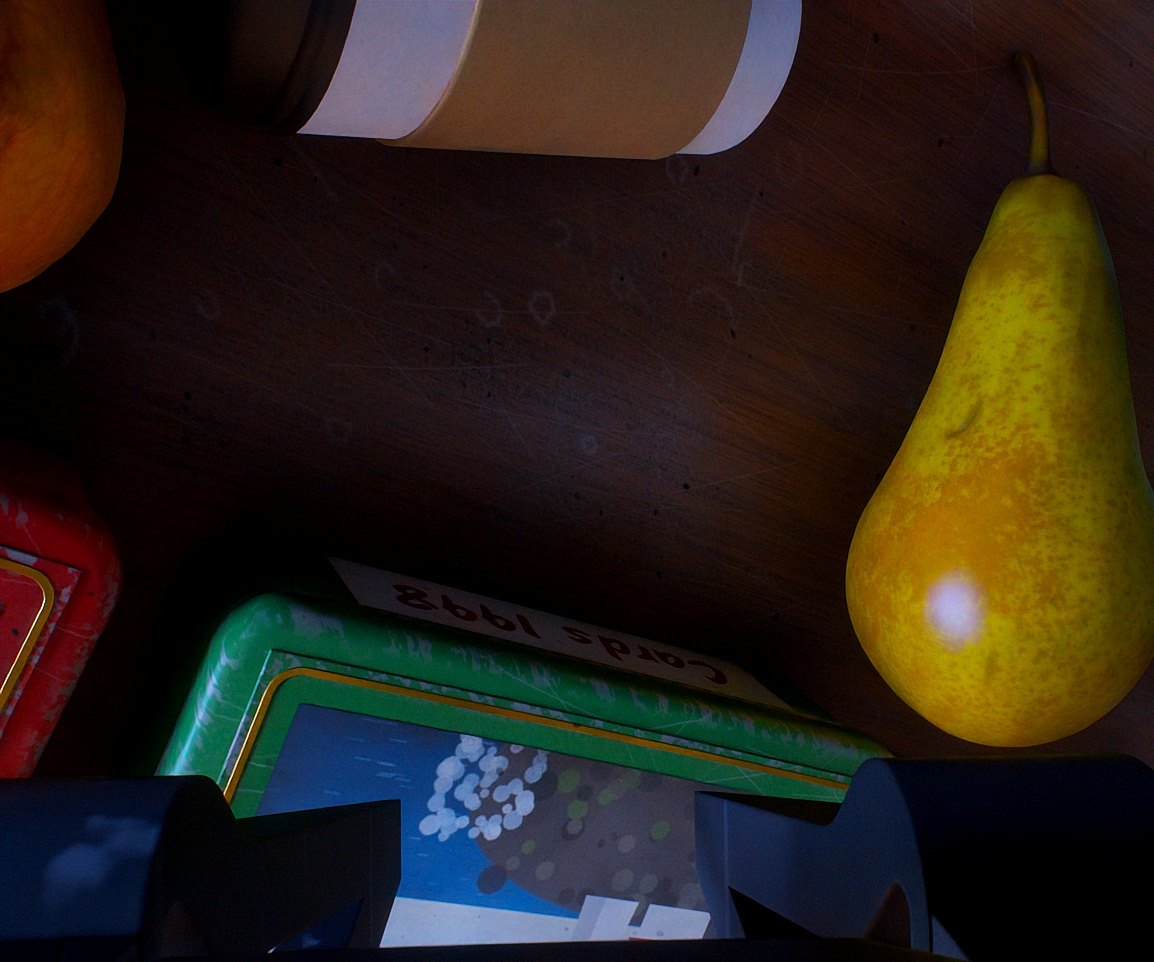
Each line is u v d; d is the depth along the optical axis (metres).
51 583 0.210
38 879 0.089
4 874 0.089
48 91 0.180
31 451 0.241
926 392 0.319
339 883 0.135
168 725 0.247
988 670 0.290
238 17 0.191
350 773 0.244
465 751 0.253
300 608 0.233
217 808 0.101
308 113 0.205
